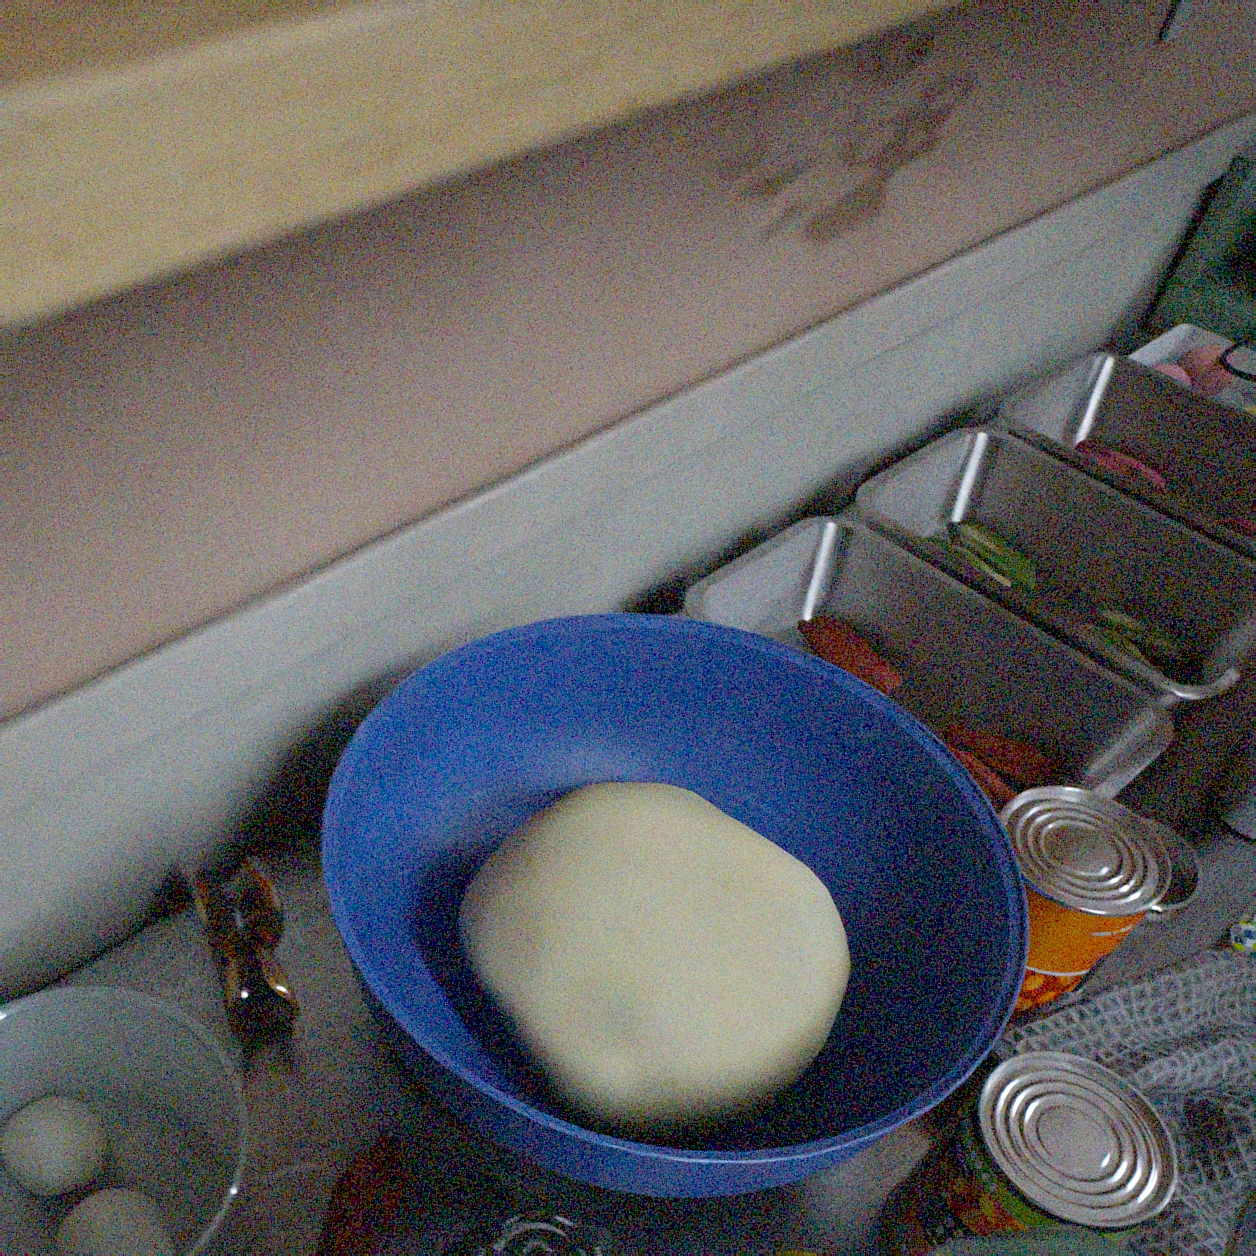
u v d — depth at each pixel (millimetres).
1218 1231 537
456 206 492
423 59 147
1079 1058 482
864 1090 549
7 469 432
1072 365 899
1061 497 821
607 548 731
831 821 632
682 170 568
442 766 633
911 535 764
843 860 627
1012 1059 481
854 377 803
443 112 154
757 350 705
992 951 522
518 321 558
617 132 526
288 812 680
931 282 773
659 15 167
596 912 511
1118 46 764
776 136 598
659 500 736
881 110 641
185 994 613
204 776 611
